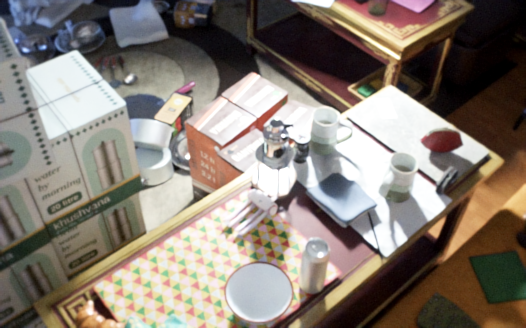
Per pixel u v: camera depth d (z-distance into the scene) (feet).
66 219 4.639
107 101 4.363
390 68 7.472
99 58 9.716
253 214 5.012
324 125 5.261
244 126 6.619
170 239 4.790
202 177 7.148
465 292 5.124
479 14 8.707
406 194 5.068
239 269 4.355
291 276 4.576
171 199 7.660
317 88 8.950
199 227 4.890
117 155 4.604
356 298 6.279
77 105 4.319
